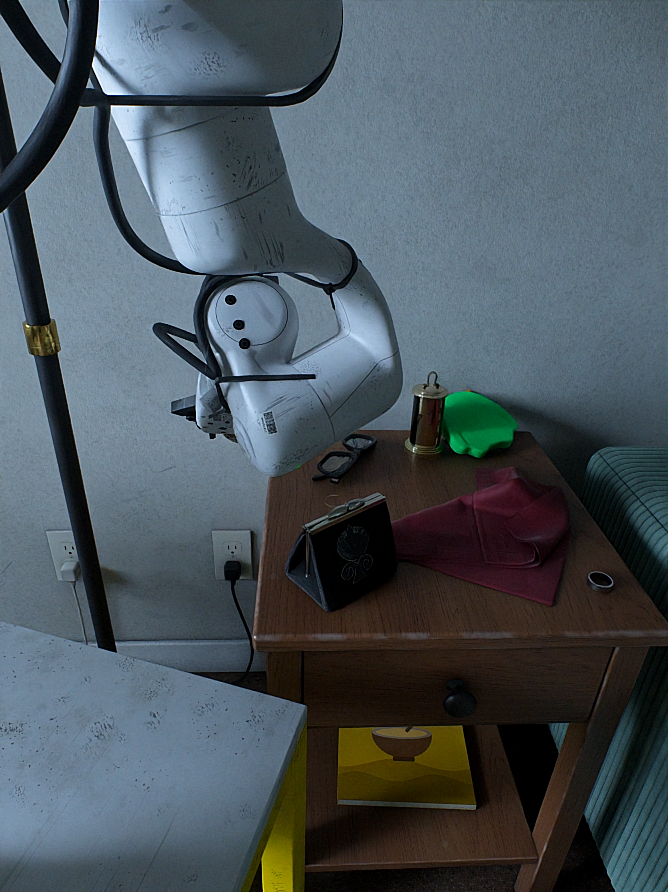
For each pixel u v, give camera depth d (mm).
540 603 620
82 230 822
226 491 1037
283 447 432
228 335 440
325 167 800
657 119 793
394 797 861
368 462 863
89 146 774
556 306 909
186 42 264
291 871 535
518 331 925
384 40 735
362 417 462
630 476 833
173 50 271
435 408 847
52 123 176
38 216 811
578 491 1076
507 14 729
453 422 893
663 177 828
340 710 641
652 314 923
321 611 598
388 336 440
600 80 768
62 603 1139
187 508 1049
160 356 914
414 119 778
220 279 445
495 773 911
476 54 747
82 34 167
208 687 484
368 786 874
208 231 341
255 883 898
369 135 784
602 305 912
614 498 837
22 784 409
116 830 385
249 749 438
